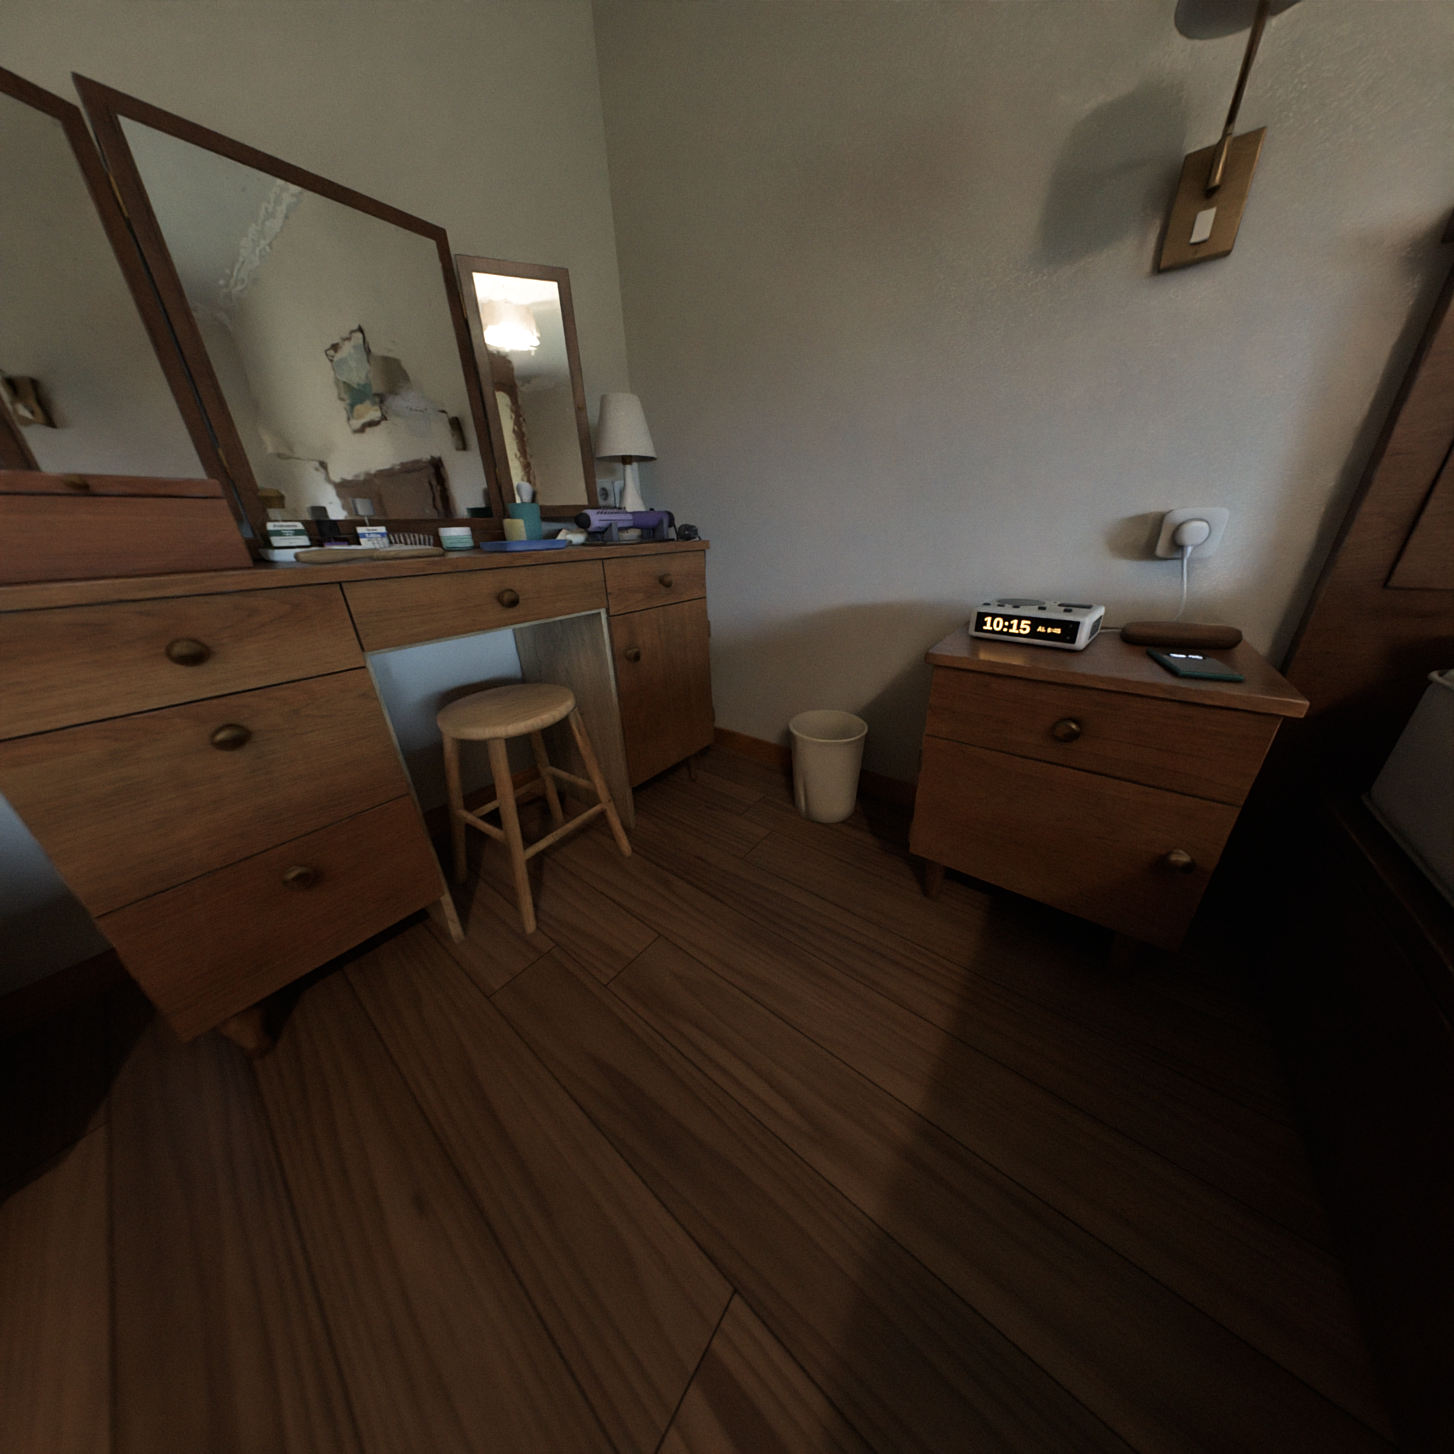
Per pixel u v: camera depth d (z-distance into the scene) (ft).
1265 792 2.844
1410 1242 1.472
